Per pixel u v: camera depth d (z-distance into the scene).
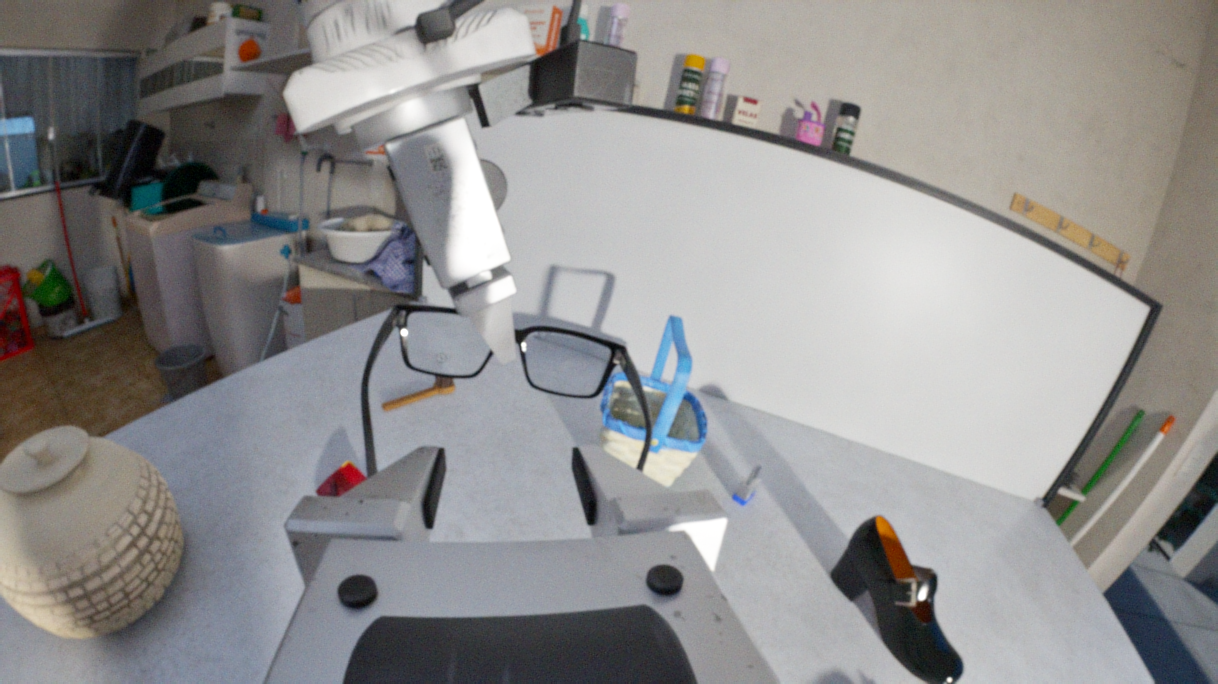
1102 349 0.594
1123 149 0.732
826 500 0.681
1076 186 0.857
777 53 1.075
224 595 0.321
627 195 0.860
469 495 0.556
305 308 1.487
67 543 0.188
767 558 0.545
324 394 0.676
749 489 0.625
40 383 1.339
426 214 0.174
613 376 0.697
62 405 1.301
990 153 0.950
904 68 0.957
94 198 1.836
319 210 1.914
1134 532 0.708
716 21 1.091
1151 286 0.774
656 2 1.118
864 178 0.691
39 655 0.163
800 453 0.806
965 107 0.929
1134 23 0.548
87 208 1.806
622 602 0.059
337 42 0.125
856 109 0.988
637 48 1.203
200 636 0.273
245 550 0.377
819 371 0.862
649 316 0.947
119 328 2.057
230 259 1.539
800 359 0.867
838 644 0.423
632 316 0.961
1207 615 1.161
